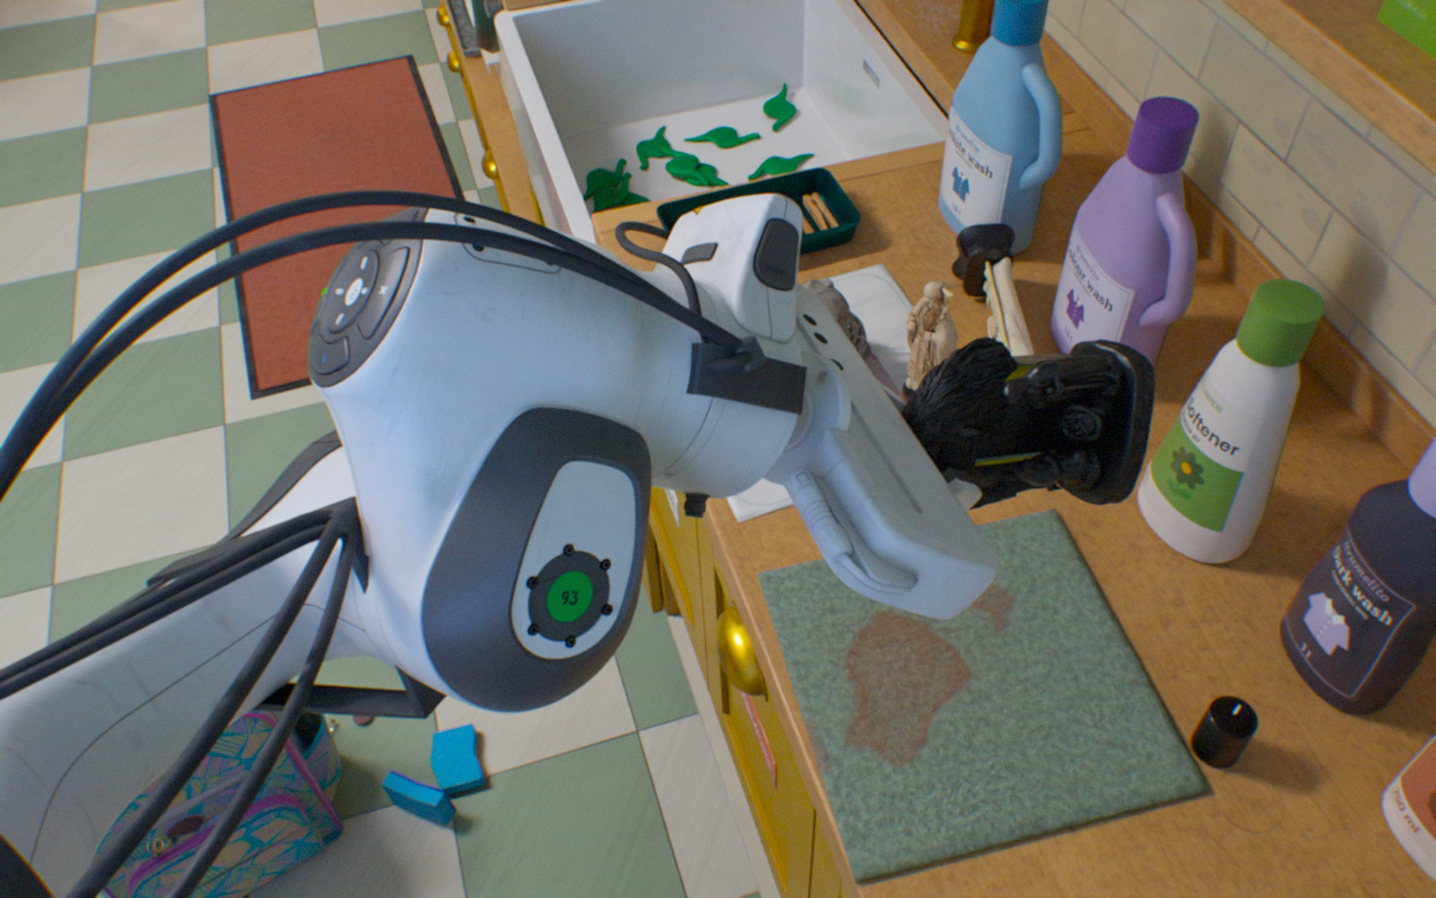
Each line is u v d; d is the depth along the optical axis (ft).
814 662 3.096
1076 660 3.090
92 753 1.360
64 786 1.303
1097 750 2.920
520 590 1.293
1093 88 4.630
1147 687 3.032
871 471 1.653
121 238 9.018
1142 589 3.252
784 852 3.970
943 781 2.873
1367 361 3.599
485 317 1.288
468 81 9.008
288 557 1.539
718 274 1.603
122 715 1.398
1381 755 2.915
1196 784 2.855
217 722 1.071
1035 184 3.885
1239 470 3.044
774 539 3.386
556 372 1.346
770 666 3.112
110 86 10.452
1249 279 4.001
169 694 1.440
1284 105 3.671
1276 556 3.319
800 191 4.419
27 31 11.112
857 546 1.564
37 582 6.892
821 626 3.170
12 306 8.516
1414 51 2.231
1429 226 3.246
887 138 5.475
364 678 6.432
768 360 1.532
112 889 5.083
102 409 7.816
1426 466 2.511
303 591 1.225
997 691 3.036
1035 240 4.262
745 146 6.098
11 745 1.252
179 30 11.081
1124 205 3.354
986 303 4.041
